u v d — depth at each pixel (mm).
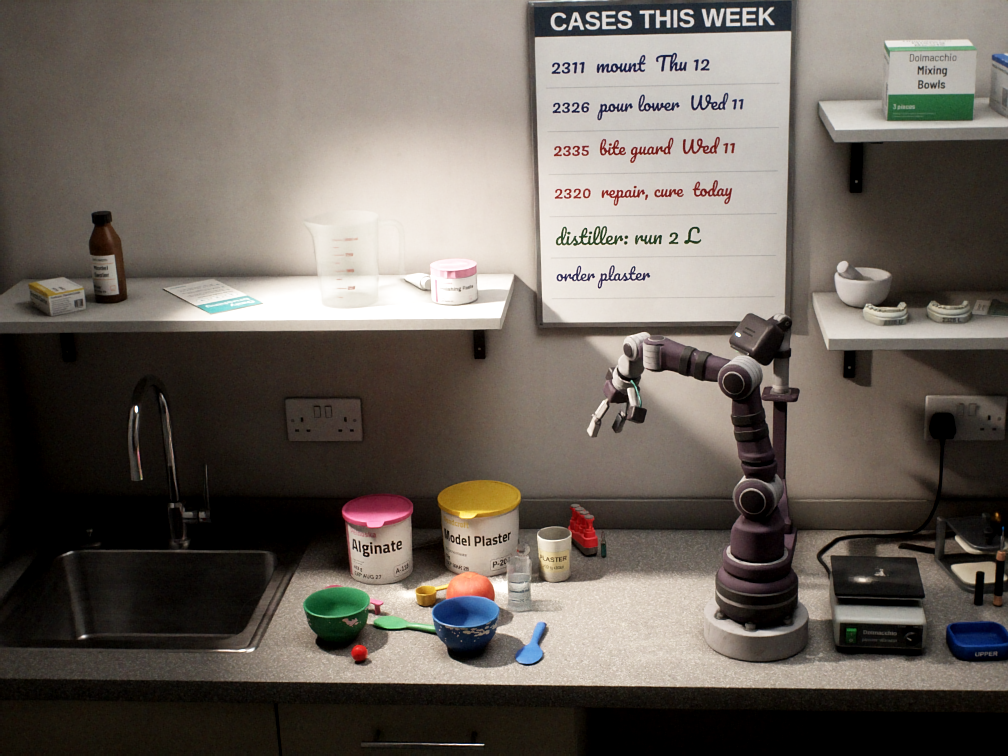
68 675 2574
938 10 2690
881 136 2491
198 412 3045
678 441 2983
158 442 3073
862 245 2832
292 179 2879
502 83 2791
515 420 2997
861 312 2736
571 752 2577
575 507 2971
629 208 2834
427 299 2757
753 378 2456
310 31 2789
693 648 2589
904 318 2657
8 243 2964
